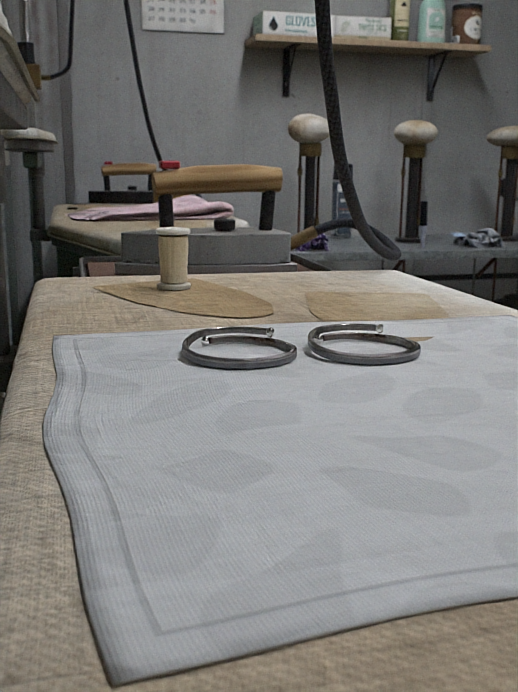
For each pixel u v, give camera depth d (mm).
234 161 2588
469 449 314
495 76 2738
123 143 2491
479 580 214
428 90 2685
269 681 174
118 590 208
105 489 271
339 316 586
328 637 190
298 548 231
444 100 2713
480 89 2736
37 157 1682
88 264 1021
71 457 301
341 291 710
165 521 248
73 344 487
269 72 2550
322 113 2622
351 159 2681
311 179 2279
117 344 488
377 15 2593
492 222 2861
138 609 199
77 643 187
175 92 2494
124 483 277
